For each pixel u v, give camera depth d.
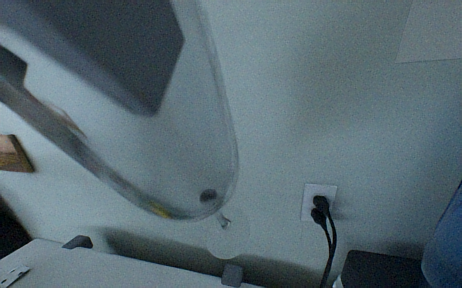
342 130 0.273
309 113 0.274
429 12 0.201
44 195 0.552
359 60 0.234
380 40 0.221
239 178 0.353
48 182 0.518
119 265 0.388
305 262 0.402
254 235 0.406
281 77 0.264
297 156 0.306
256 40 0.252
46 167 0.491
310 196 0.326
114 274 0.367
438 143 0.250
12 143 0.463
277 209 0.361
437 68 0.219
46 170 0.497
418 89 0.231
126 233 0.527
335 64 0.242
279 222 0.374
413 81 0.229
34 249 0.439
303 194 0.333
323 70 0.248
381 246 0.338
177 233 0.470
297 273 0.422
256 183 0.348
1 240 0.616
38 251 0.432
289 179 0.328
